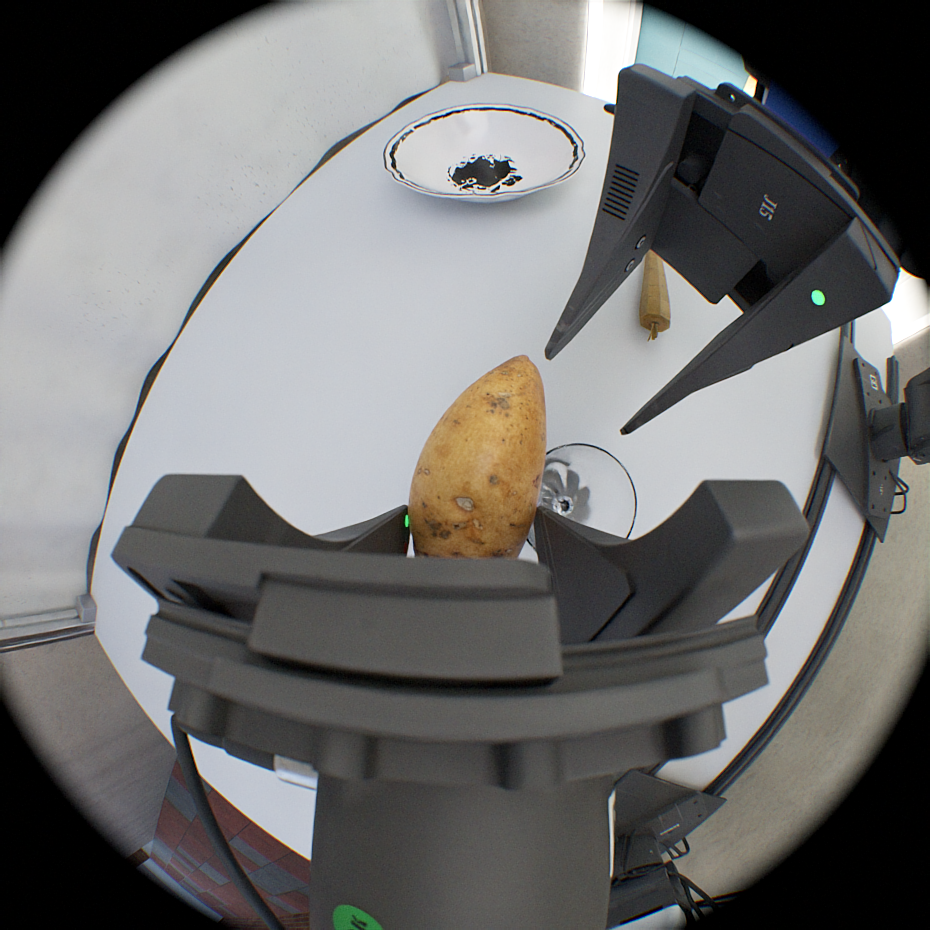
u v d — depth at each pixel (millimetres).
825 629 225
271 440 336
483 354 313
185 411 361
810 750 264
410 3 164
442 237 331
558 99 337
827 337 255
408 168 305
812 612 237
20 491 206
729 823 295
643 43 252
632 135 59
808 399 259
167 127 147
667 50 235
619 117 56
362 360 329
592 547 84
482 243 324
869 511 201
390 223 342
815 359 258
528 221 320
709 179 63
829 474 234
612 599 69
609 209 85
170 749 1089
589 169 317
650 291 270
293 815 298
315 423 330
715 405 279
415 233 336
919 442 117
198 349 368
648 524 281
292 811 299
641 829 207
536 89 346
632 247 102
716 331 283
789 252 58
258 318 355
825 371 255
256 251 371
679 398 106
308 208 366
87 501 341
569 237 312
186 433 358
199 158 219
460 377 314
